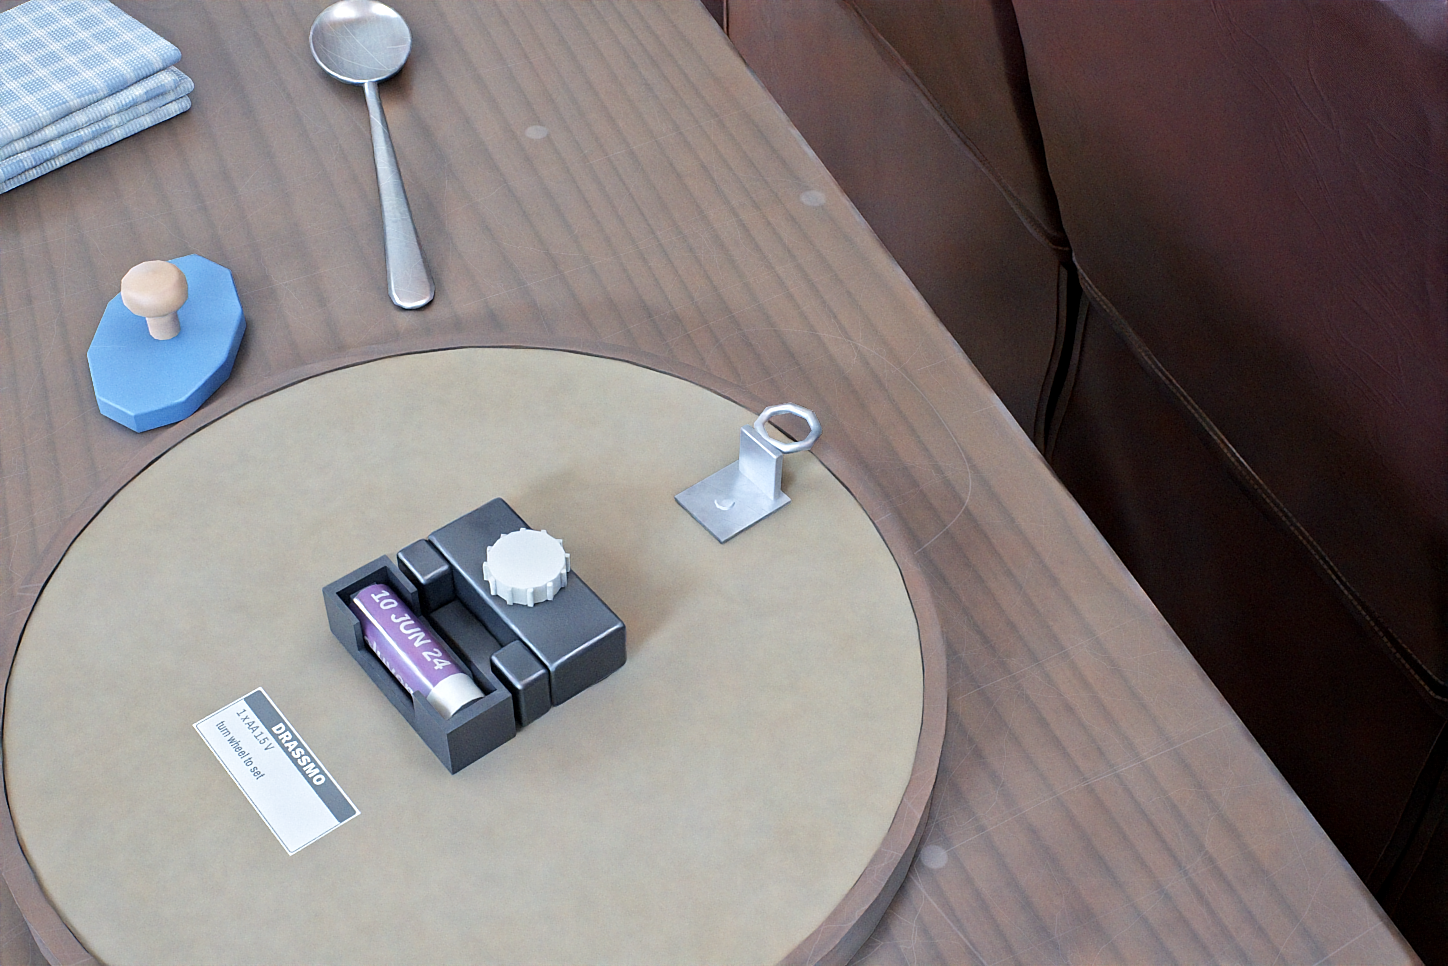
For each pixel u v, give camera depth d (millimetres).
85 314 627
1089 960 468
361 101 714
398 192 659
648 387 570
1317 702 1045
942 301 1356
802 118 1515
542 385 570
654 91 722
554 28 751
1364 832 1047
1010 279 1238
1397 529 830
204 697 486
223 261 647
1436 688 915
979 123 1153
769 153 697
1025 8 933
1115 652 536
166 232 657
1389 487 810
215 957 435
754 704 488
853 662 499
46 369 608
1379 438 788
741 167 690
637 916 444
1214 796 502
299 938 438
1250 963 468
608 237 660
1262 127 725
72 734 477
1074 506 576
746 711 487
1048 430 1265
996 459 588
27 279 638
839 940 440
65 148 675
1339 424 826
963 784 503
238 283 639
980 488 580
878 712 487
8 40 696
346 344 619
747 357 619
